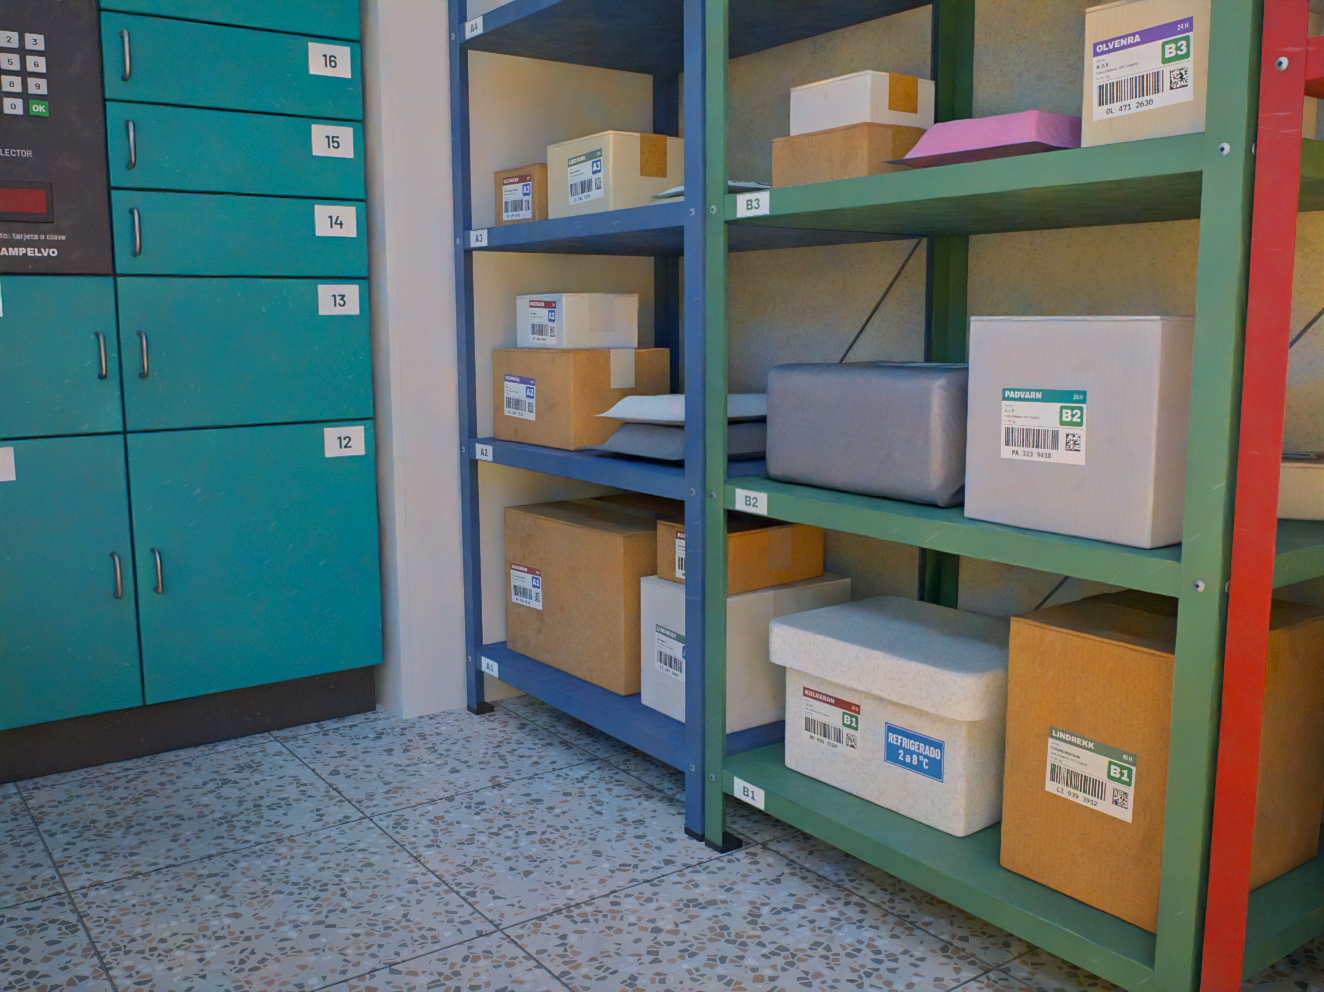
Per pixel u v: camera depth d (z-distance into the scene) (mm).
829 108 1425
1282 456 1279
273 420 1982
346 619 2097
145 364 1823
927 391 1308
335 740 2048
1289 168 922
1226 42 952
